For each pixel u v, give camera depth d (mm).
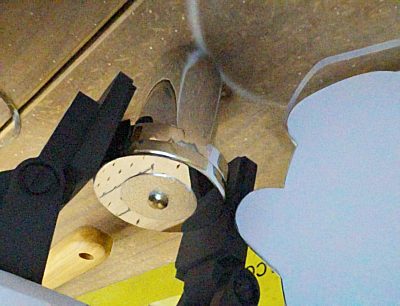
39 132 206
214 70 154
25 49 168
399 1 133
